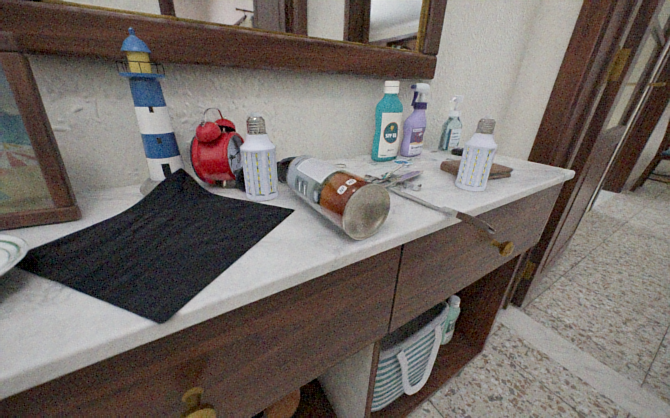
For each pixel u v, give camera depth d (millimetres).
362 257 279
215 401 257
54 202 294
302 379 324
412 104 608
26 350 159
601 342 1074
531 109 900
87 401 188
